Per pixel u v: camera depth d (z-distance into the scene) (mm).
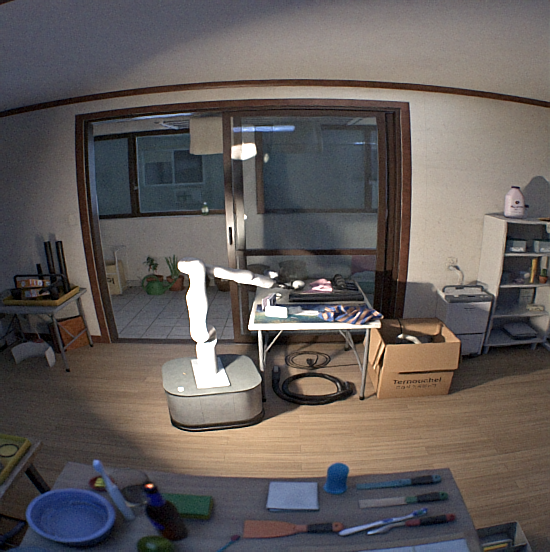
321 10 1139
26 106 2455
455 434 1938
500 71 1780
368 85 2444
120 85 2280
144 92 2479
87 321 3142
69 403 2278
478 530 1140
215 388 2043
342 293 2546
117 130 4122
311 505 781
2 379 2504
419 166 2667
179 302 4220
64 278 2692
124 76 2046
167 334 3399
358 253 2937
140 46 1492
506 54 1444
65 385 2497
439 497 769
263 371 2307
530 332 2815
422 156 2639
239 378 2149
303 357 2962
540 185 2675
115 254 4295
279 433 2052
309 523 733
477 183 2695
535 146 2564
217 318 3766
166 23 1220
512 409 2107
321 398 2309
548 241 2550
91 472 884
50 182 2731
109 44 1397
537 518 1200
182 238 4582
